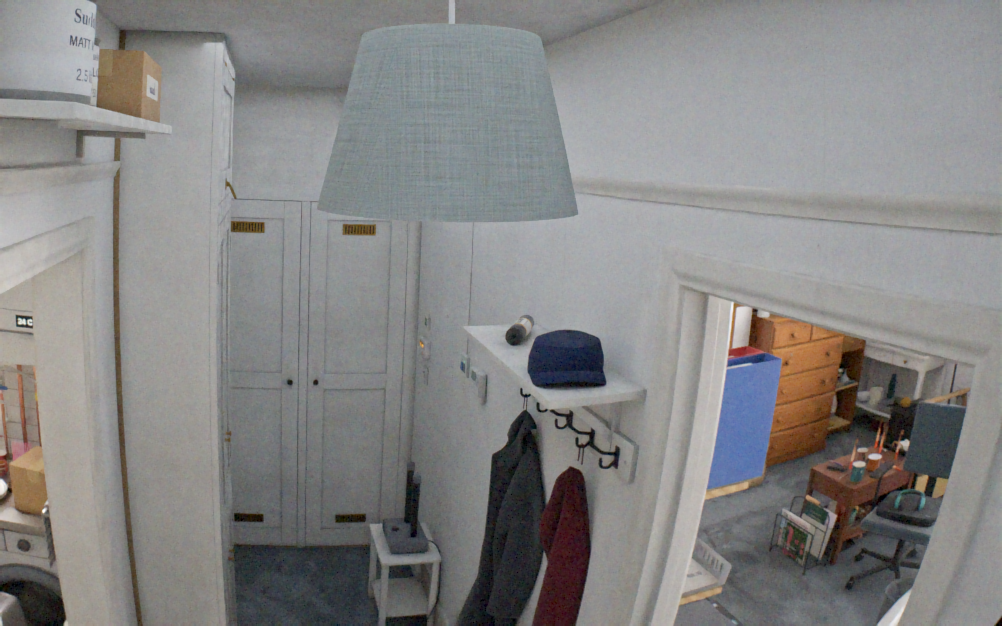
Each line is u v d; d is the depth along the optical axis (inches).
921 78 29.36
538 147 26.26
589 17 67.83
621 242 64.61
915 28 29.82
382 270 152.96
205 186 82.80
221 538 79.78
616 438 59.21
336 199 27.29
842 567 106.09
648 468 52.63
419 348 143.33
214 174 83.01
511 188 25.23
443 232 134.78
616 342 63.41
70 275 66.14
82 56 38.10
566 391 57.69
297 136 153.42
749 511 144.49
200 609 78.18
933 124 28.33
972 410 22.08
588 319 70.19
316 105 154.29
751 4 45.78
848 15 35.50
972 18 25.53
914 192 29.43
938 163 27.78
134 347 80.49
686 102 54.62
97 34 71.85
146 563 78.09
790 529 117.42
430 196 25.04
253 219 151.08
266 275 150.47
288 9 69.39
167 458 79.73
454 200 24.87
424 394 141.93
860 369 180.83
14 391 107.38
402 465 149.75
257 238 150.86
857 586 96.74
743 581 112.86
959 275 25.31
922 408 106.94
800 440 170.20
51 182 55.70
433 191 25.07
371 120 27.05
